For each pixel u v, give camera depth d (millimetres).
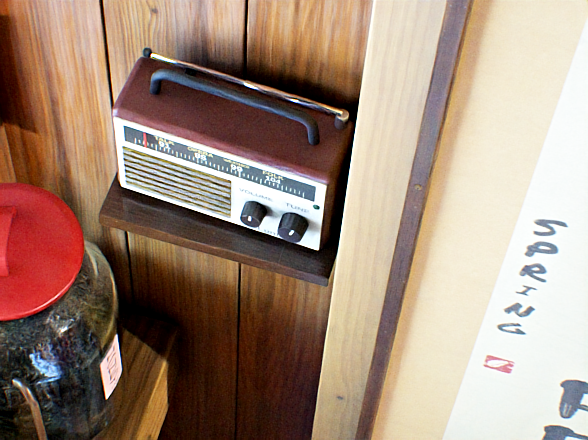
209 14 1273
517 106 1010
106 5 1305
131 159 1325
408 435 1524
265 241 1361
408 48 1008
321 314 1684
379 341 1335
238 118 1277
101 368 1563
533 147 1044
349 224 1225
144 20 1307
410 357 1374
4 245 1414
